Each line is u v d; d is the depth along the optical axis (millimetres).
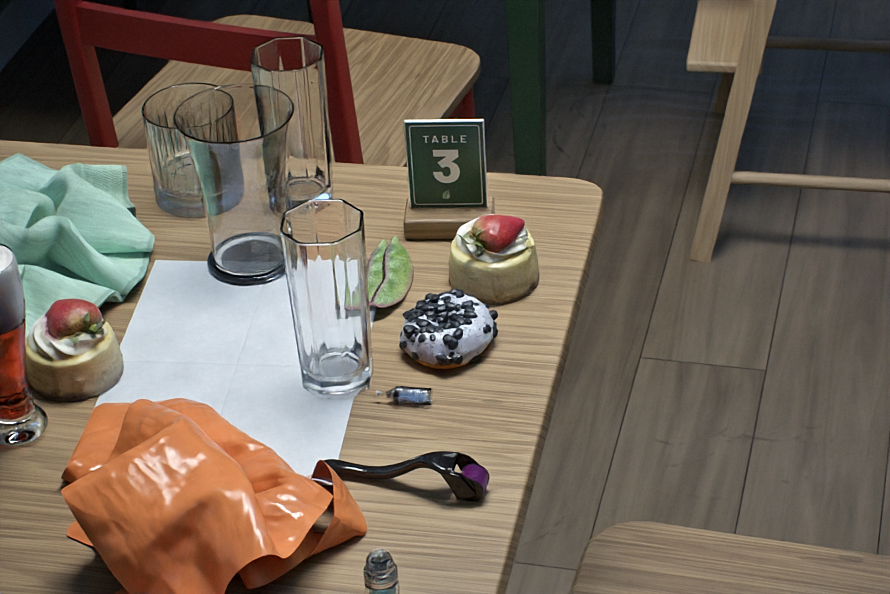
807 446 2728
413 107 2607
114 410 1623
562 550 2586
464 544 1493
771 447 2730
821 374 2854
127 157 1966
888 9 3723
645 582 1875
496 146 3399
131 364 1692
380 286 1742
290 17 3815
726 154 2992
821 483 2666
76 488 1453
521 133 2927
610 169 3322
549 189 1882
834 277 3043
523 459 1568
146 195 1908
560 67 3607
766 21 2874
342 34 2304
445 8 3813
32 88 3642
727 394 2828
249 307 1751
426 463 1524
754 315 2975
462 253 1735
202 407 1603
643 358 2905
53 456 1599
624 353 2916
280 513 1456
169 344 1713
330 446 1592
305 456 1583
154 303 1763
